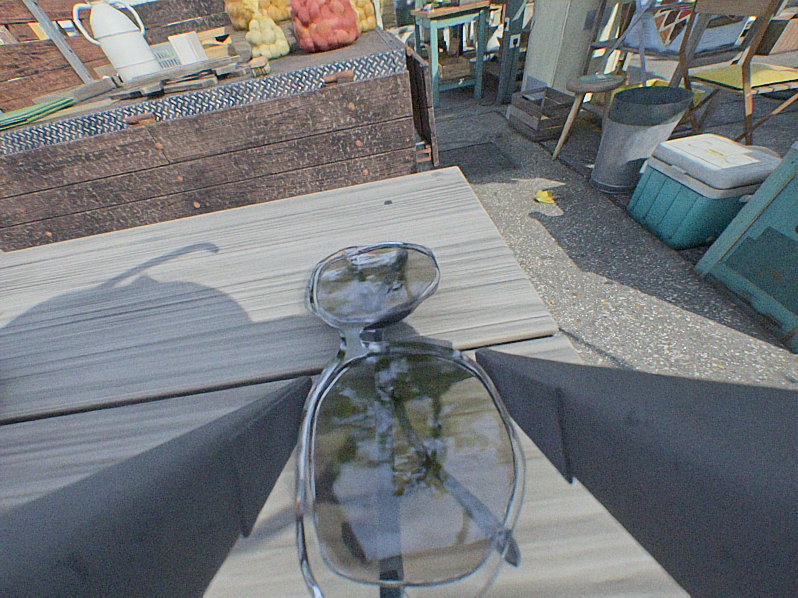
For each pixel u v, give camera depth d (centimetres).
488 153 223.3
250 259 18.7
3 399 13.7
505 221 159.3
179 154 107.5
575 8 203.6
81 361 14.6
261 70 104.8
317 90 98.0
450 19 273.3
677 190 119.0
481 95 331.5
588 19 208.5
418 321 13.2
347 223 19.9
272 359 12.9
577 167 187.8
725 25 145.0
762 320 96.8
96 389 13.3
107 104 114.0
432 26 274.6
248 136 105.5
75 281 20.1
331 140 108.6
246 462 5.5
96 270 20.7
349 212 20.9
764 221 91.9
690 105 155.4
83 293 18.9
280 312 14.9
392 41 118.0
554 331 12.0
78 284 19.8
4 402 13.5
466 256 15.7
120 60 143.5
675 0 332.6
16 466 11.2
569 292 119.3
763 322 96.7
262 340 13.8
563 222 151.2
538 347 11.4
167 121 100.3
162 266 19.7
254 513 5.5
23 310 18.6
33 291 20.0
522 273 14.3
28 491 10.5
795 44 276.3
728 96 229.2
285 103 99.7
